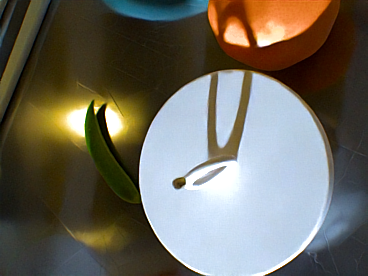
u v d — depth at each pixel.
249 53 0.166
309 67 0.193
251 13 0.157
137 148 0.245
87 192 0.264
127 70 0.258
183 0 0.240
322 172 0.139
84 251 0.258
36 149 0.299
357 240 0.171
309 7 0.152
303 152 0.143
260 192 0.150
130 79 0.256
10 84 0.316
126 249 0.240
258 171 0.152
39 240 0.283
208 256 0.158
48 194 0.285
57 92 0.294
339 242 0.175
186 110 0.173
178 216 0.169
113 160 0.248
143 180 0.181
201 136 0.168
